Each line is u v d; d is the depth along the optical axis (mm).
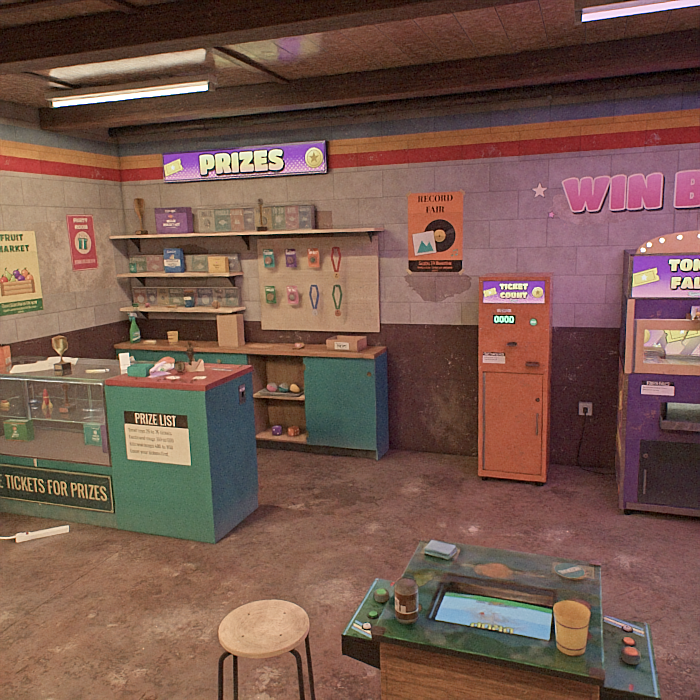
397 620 1878
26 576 3550
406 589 1825
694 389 3786
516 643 1762
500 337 4437
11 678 2736
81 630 3045
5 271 4716
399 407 5310
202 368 4071
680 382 3804
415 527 3970
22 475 4273
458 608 2021
